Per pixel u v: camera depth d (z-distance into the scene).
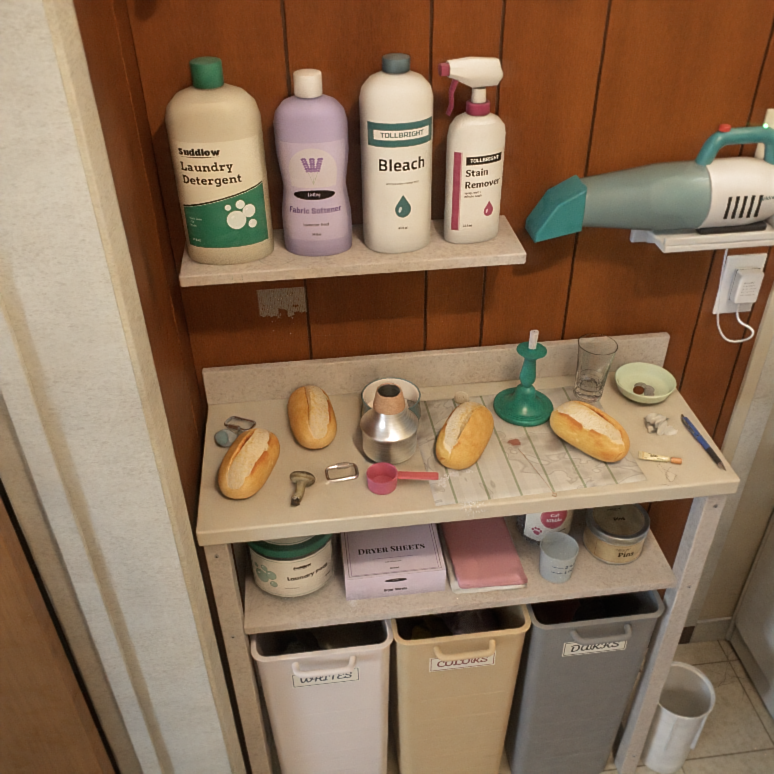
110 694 1.236
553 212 1.170
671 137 1.226
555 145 1.210
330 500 1.189
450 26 1.091
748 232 1.202
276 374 1.358
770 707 1.844
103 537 1.039
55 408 0.911
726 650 2.012
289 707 1.443
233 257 1.130
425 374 1.397
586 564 1.409
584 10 1.100
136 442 0.954
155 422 0.956
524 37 1.112
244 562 1.576
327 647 1.458
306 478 1.190
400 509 1.173
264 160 1.089
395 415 1.204
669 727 1.651
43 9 0.672
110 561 1.066
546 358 1.410
